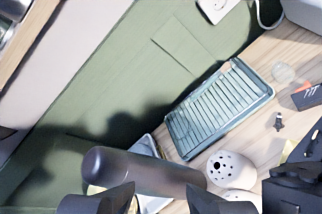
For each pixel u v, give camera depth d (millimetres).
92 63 506
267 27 558
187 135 613
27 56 457
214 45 600
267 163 445
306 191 121
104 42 480
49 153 688
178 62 601
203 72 647
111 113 654
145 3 450
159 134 696
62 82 527
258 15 544
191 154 578
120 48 503
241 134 508
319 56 457
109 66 527
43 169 733
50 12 278
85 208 97
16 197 795
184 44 554
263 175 442
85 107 592
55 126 604
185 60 592
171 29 512
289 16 503
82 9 428
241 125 517
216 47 608
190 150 546
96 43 486
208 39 579
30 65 472
